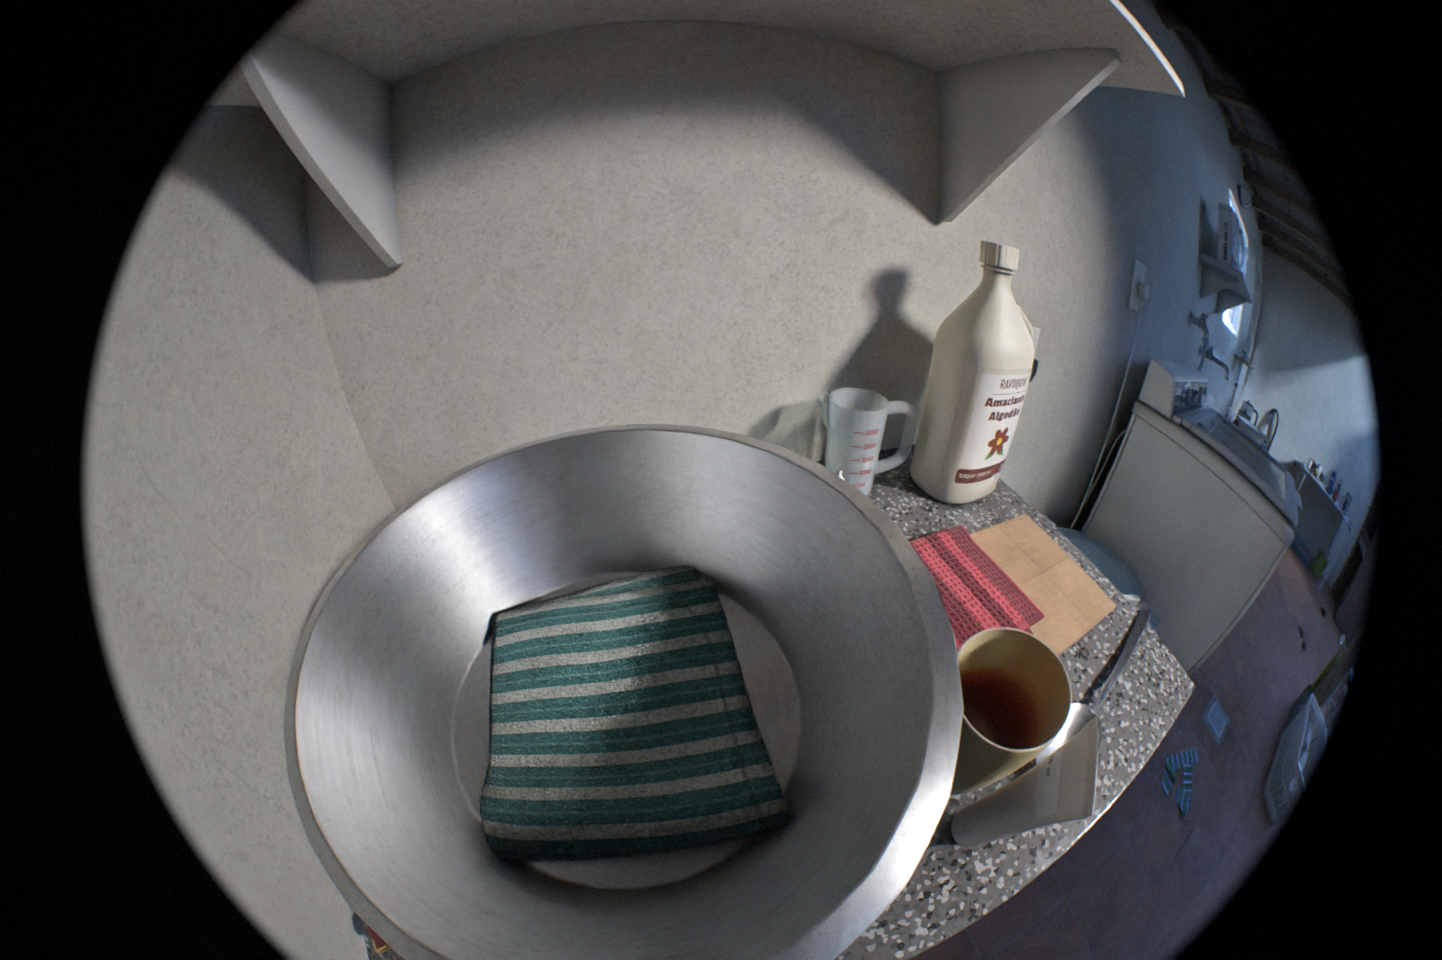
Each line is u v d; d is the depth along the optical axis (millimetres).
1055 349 536
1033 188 359
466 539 297
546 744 212
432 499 274
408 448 365
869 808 121
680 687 252
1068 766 98
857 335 442
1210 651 386
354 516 309
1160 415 552
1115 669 218
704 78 243
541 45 179
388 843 90
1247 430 1044
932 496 448
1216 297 635
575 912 112
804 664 268
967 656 206
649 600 316
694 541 351
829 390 475
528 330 346
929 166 332
